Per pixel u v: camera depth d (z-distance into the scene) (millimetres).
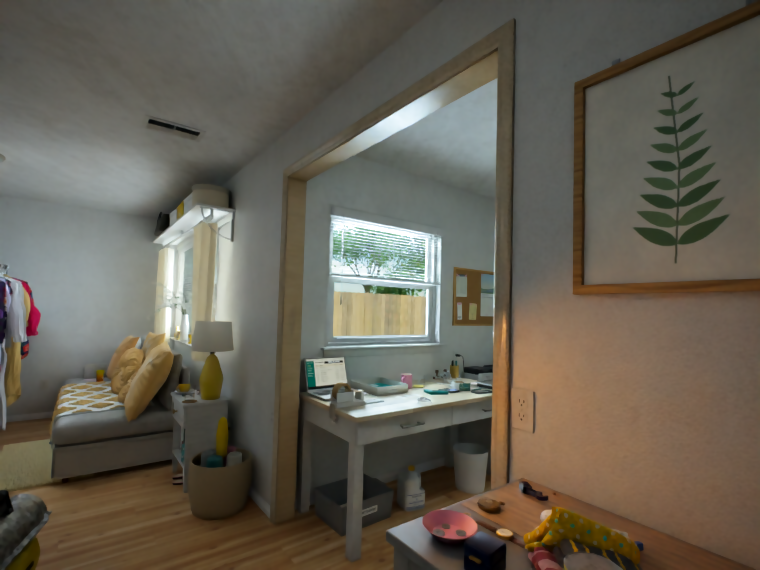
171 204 4440
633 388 892
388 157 2915
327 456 2728
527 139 1137
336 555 2109
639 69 900
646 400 871
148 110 2314
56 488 2779
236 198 3323
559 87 1067
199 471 2420
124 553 2074
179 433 3139
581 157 985
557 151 1063
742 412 745
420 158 2916
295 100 2157
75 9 1535
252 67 1872
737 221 753
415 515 2549
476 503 925
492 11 1260
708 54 800
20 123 2530
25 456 3292
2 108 2340
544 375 1063
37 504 1901
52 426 2965
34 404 4399
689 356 813
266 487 2533
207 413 2856
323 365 2656
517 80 1173
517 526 829
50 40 1721
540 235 1091
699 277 795
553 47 1086
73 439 2854
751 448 732
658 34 885
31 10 1547
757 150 735
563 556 660
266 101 2176
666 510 832
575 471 986
